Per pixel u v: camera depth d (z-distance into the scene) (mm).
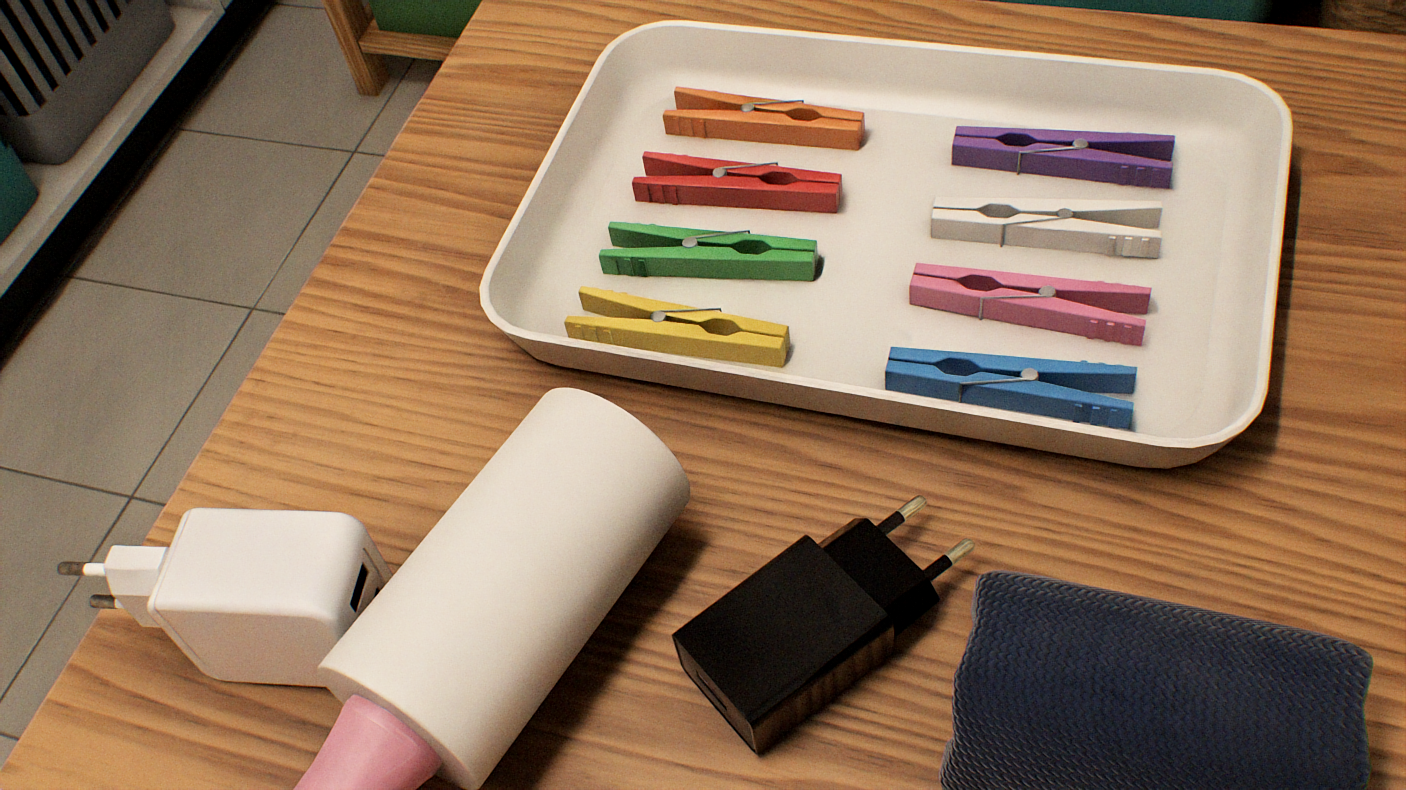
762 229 472
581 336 448
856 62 500
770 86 514
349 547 366
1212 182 456
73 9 1897
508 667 342
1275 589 369
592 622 365
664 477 374
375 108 1985
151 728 391
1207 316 423
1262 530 380
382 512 426
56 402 1716
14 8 1667
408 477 433
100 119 1845
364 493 431
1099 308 418
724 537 403
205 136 2000
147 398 1699
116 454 1650
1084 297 425
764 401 424
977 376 409
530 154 518
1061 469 401
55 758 389
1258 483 390
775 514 406
